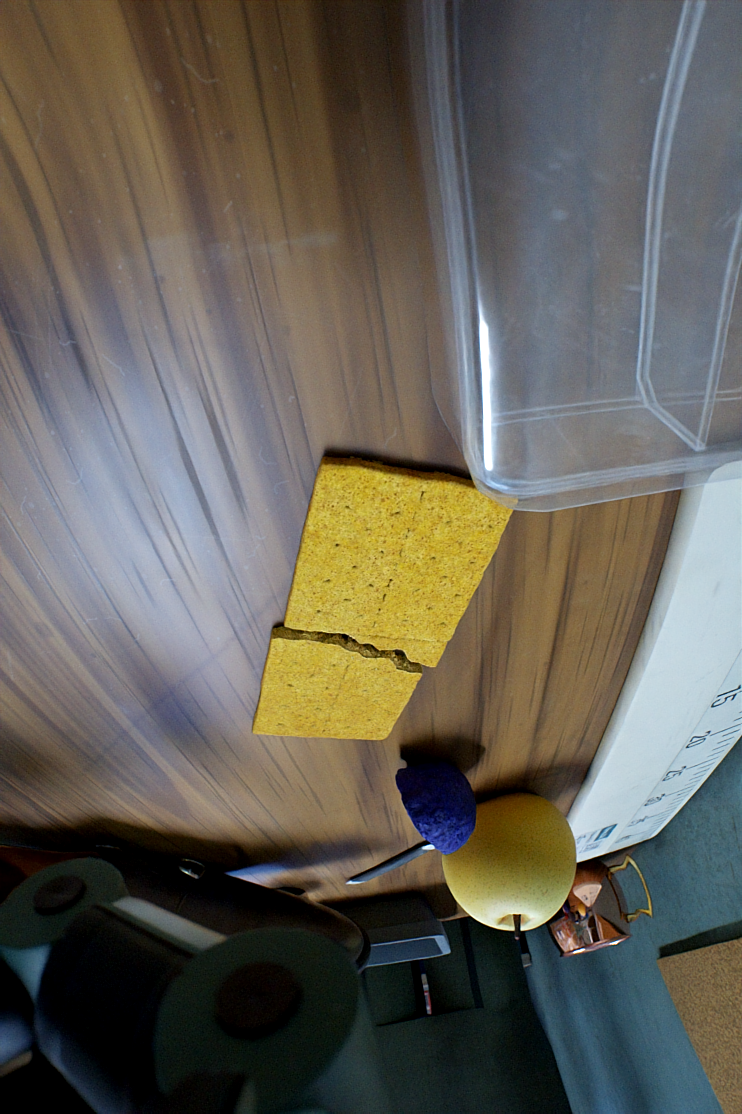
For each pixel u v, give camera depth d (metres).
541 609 0.181
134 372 0.111
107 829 0.286
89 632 0.165
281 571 0.157
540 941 1.047
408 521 0.143
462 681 0.205
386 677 0.189
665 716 0.233
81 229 0.086
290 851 0.325
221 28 0.068
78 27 0.066
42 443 0.118
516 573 0.168
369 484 0.134
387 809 0.286
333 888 0.407
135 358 0.109
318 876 0.375
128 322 0.103
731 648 0.200
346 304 0.107
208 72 0.071
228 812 0.271
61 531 0.137
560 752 0.265
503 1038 0.614
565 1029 0.879
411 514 0.141
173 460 0.128
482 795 0.290
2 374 0.104
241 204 0.089
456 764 0.256
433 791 0.221
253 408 0.121
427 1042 0.623
